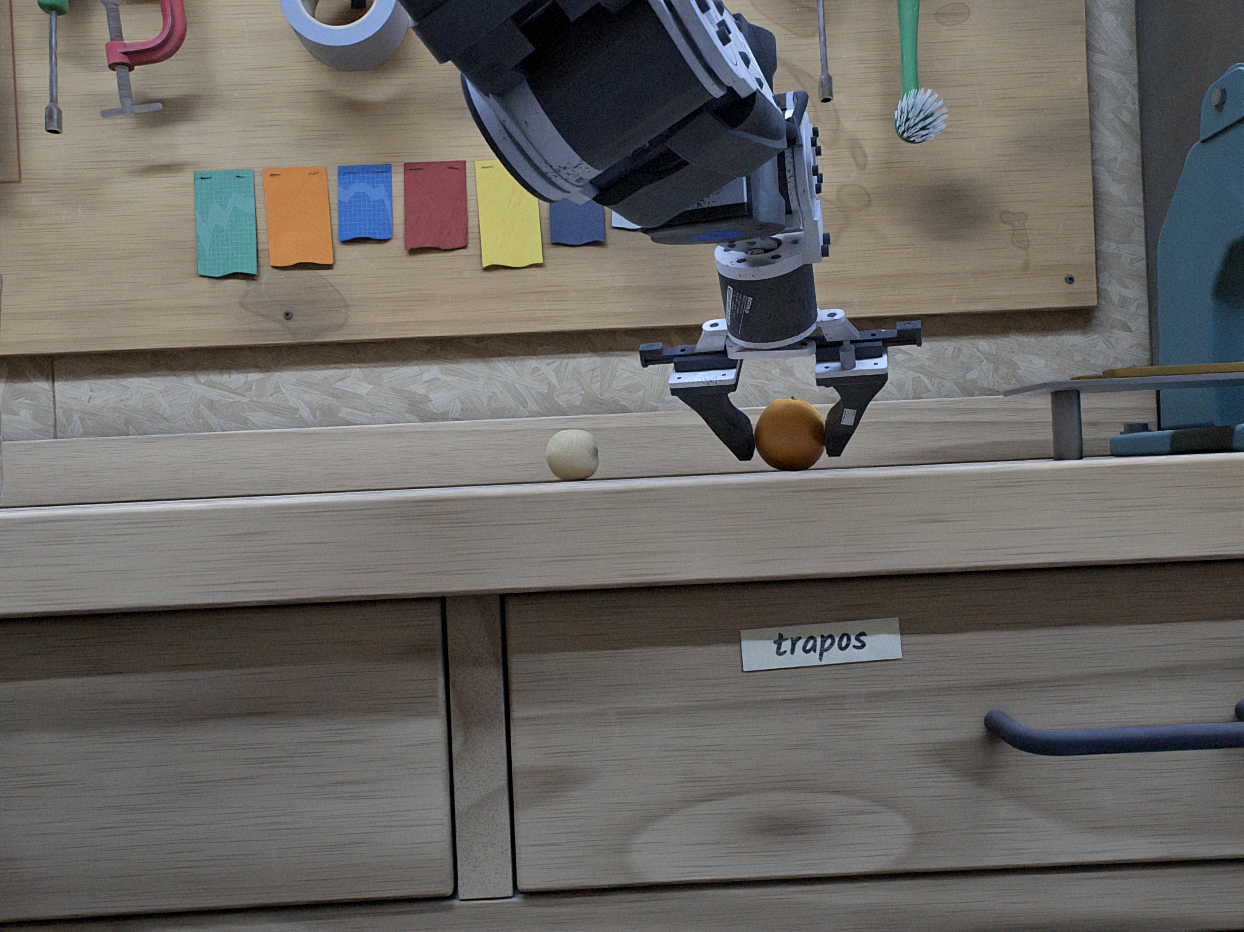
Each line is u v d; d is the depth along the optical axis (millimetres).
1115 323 1030
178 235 1001
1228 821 418
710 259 1006
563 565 404
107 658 414
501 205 1003
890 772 417
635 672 416
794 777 416
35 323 999
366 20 924
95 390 1019
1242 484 407
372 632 415
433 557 403
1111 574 418
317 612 415
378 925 416
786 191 507
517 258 1002
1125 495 406
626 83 307
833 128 1008
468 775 417
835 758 417
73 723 413
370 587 403
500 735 417
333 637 415
